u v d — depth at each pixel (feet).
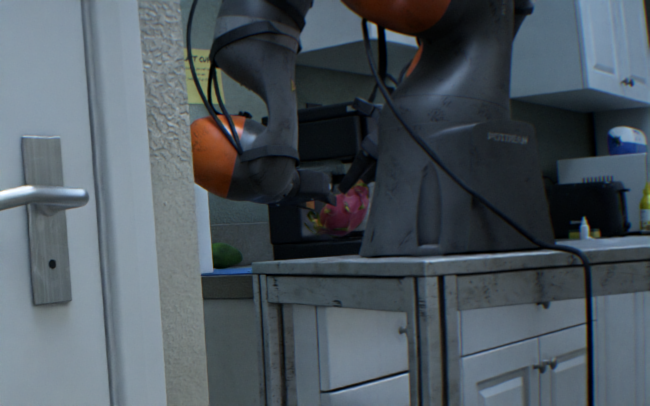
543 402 7.211
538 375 7.136
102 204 3.106
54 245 2.976
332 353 5.384
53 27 2.975
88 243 3.081
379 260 3.574
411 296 3.325
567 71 10.319
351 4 3.896
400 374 5.872
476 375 6.473
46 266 2.958
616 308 8.248
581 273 3.430
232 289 5.776
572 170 11.237
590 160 11.038
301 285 4.099
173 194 3.331
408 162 3.825
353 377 5.519
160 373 3.216
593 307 7.863
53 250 2.974
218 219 7.736
